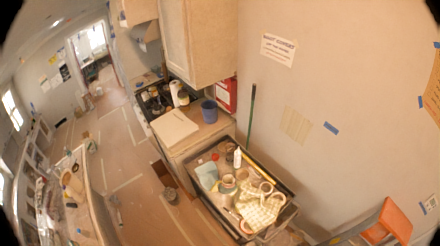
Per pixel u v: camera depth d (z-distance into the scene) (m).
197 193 1.576
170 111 1.452
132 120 2.800
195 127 1.299
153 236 1.401
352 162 0.636
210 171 1.160
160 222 1.541
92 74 4.241
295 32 0.605
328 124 0.697
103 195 1.685
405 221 0.264
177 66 0.996
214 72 0.974
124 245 1.240
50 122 2.430
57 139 2.414
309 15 0.496
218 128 1.329
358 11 0.304
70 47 2.112
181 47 0.828
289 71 0.757
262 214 0.881
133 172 2.011
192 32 0.720
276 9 0.603
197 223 1.564
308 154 0.901
